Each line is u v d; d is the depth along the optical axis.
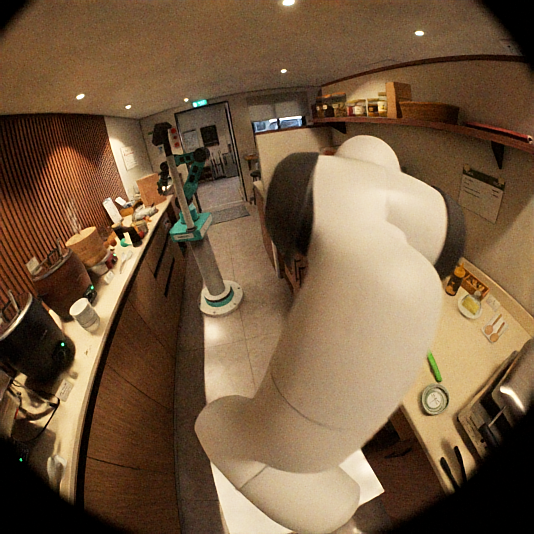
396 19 0.644
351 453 0.086
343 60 1.717
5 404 0.173
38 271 0.680
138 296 1.216
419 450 0.250
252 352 1.482
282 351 0.120
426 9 0.422
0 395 0.165
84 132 1.564
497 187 0.413
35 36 0.245
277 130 1.515
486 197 0.476
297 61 1.780
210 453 0.160
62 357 0.535
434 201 0.135
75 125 1.399
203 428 0.187
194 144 6.278
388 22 0.710
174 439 0.888
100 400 0.536
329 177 0.158
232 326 1.741
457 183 0.616
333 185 0.153
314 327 0.101
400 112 0.695
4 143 0.594
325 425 0.082
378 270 0.088
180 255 2.466
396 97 0.660
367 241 0.108
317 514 0.072
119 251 1.434
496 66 0.218
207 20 0.740
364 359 0.079
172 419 0.979
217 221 3.758
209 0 0.554
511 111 0.249
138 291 1.235
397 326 0.076
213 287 1.873
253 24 0.877
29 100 0.632
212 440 0.165
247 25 0.882
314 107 3.580
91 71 0.810
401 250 0.095
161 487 0.476
